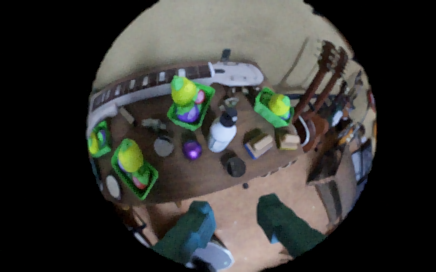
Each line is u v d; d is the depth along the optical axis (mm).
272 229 57
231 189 1007
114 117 254
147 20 178
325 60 384
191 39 339
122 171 192
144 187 188
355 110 1412
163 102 321
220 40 383
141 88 260
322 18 236
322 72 434
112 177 179
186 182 258
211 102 362
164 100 325
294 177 1202
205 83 347
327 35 372
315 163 1359
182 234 53
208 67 343
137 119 279
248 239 817
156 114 302
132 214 613
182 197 241
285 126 400
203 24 298
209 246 537
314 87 506
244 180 295
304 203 1095
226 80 345
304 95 574
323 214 1065
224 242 763
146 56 314
